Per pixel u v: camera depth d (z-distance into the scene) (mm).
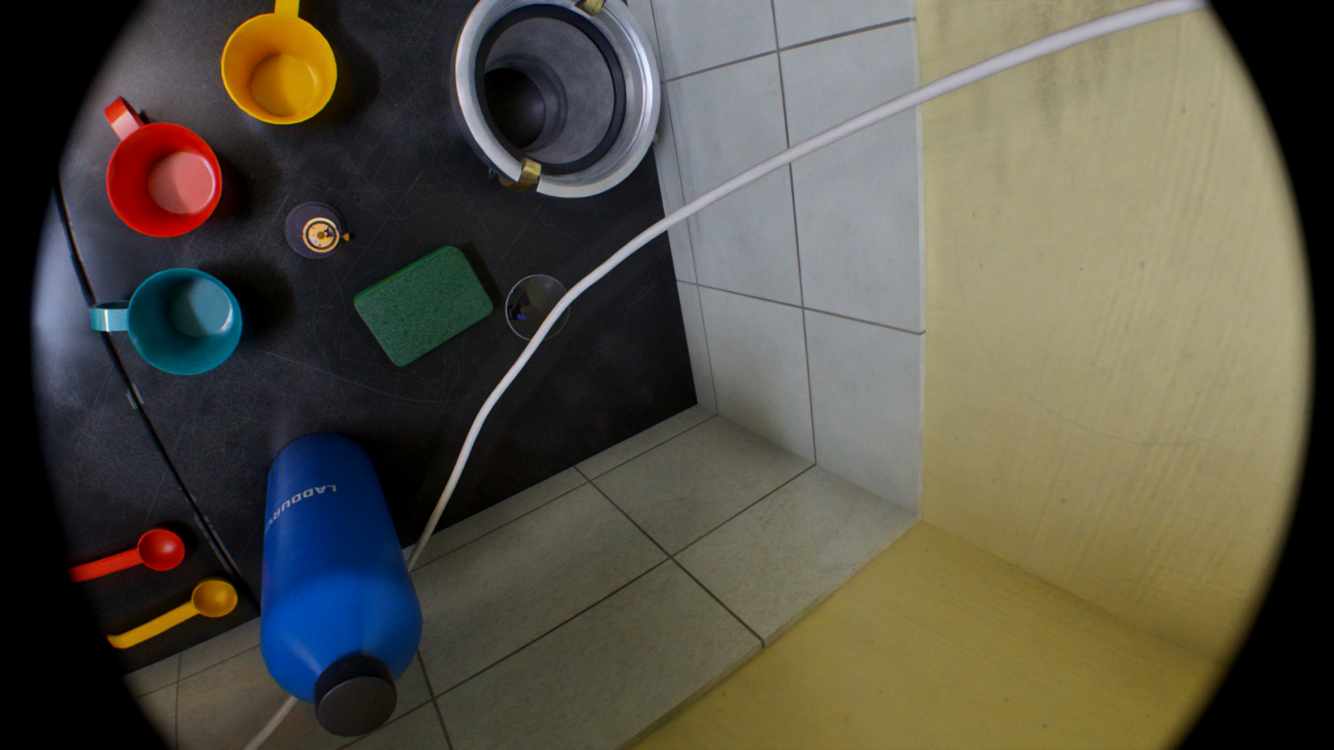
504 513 543
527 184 382
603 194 547
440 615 429
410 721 341
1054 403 324
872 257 392
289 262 411
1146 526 296
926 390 403
